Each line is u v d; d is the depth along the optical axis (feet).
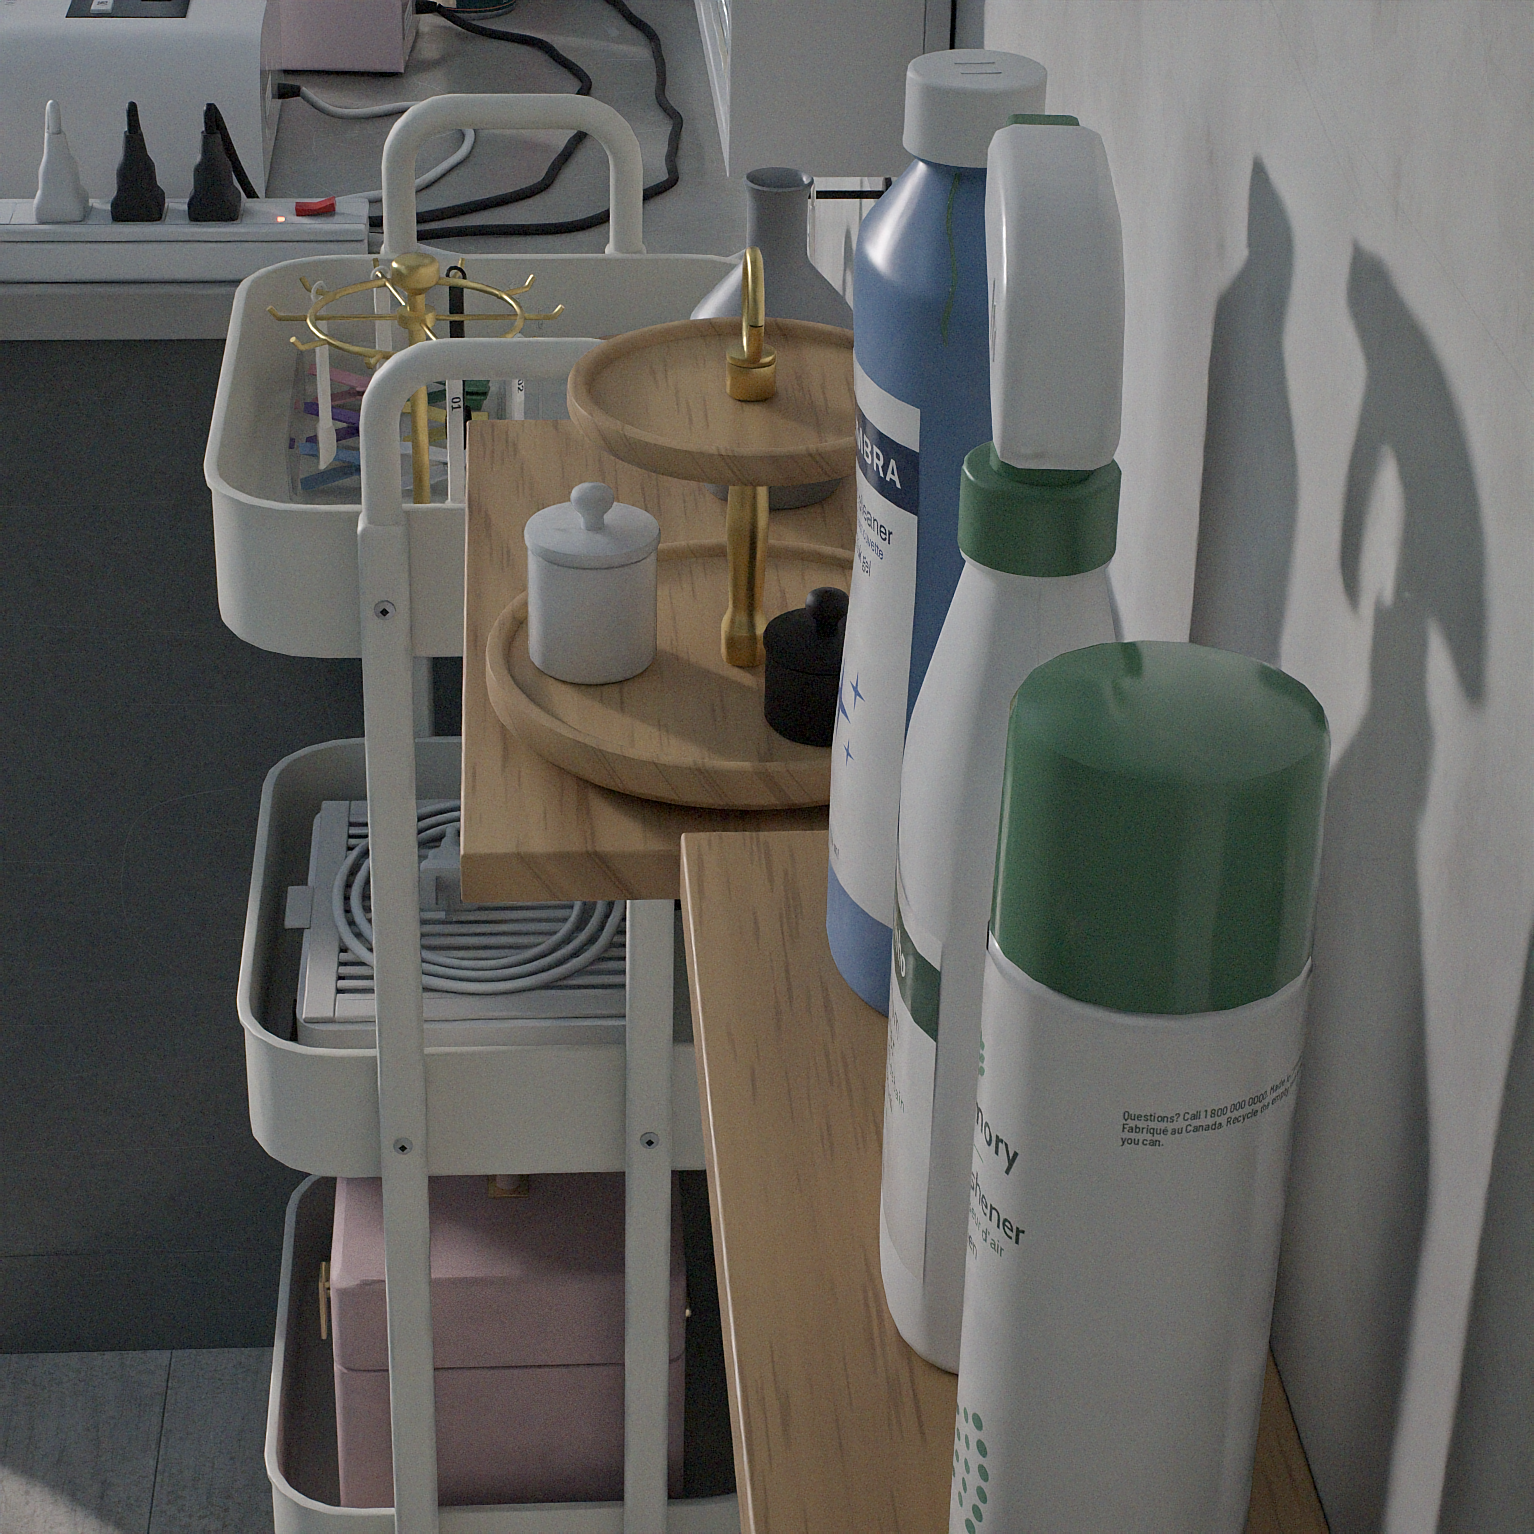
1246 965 1.891
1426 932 2.109
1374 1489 2.258
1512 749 1.921
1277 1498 2.408
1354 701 2.282
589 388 3.493
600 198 6.583
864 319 2.710
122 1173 7.088
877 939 2.912
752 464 3.326
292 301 5.841
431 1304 5.590
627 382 3.513
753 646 3.608
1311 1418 2.436
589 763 3.442
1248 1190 1.975
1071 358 2.168
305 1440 6.372
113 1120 7.023
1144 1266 1.976
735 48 4.241
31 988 6.855
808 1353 2.539
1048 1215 1.980
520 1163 5.512
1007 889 1.928
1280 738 1.871
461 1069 5.416
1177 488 2.878
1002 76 2.633
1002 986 1.951
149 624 6.482
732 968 3.014
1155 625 2.986
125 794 6.656
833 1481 2.413
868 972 2.937
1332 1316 2.368
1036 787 1.877
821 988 2.988
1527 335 1.882
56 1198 7.106
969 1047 2.372
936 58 2.671
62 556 6.401
